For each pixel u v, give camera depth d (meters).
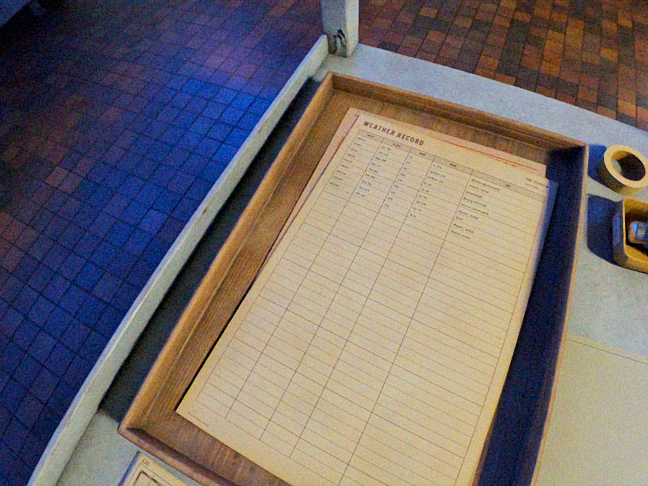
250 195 0.470
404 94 0.494
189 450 0.333
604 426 0.329
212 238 0.444
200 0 1.201
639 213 0.426
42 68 1.097
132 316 0.368
